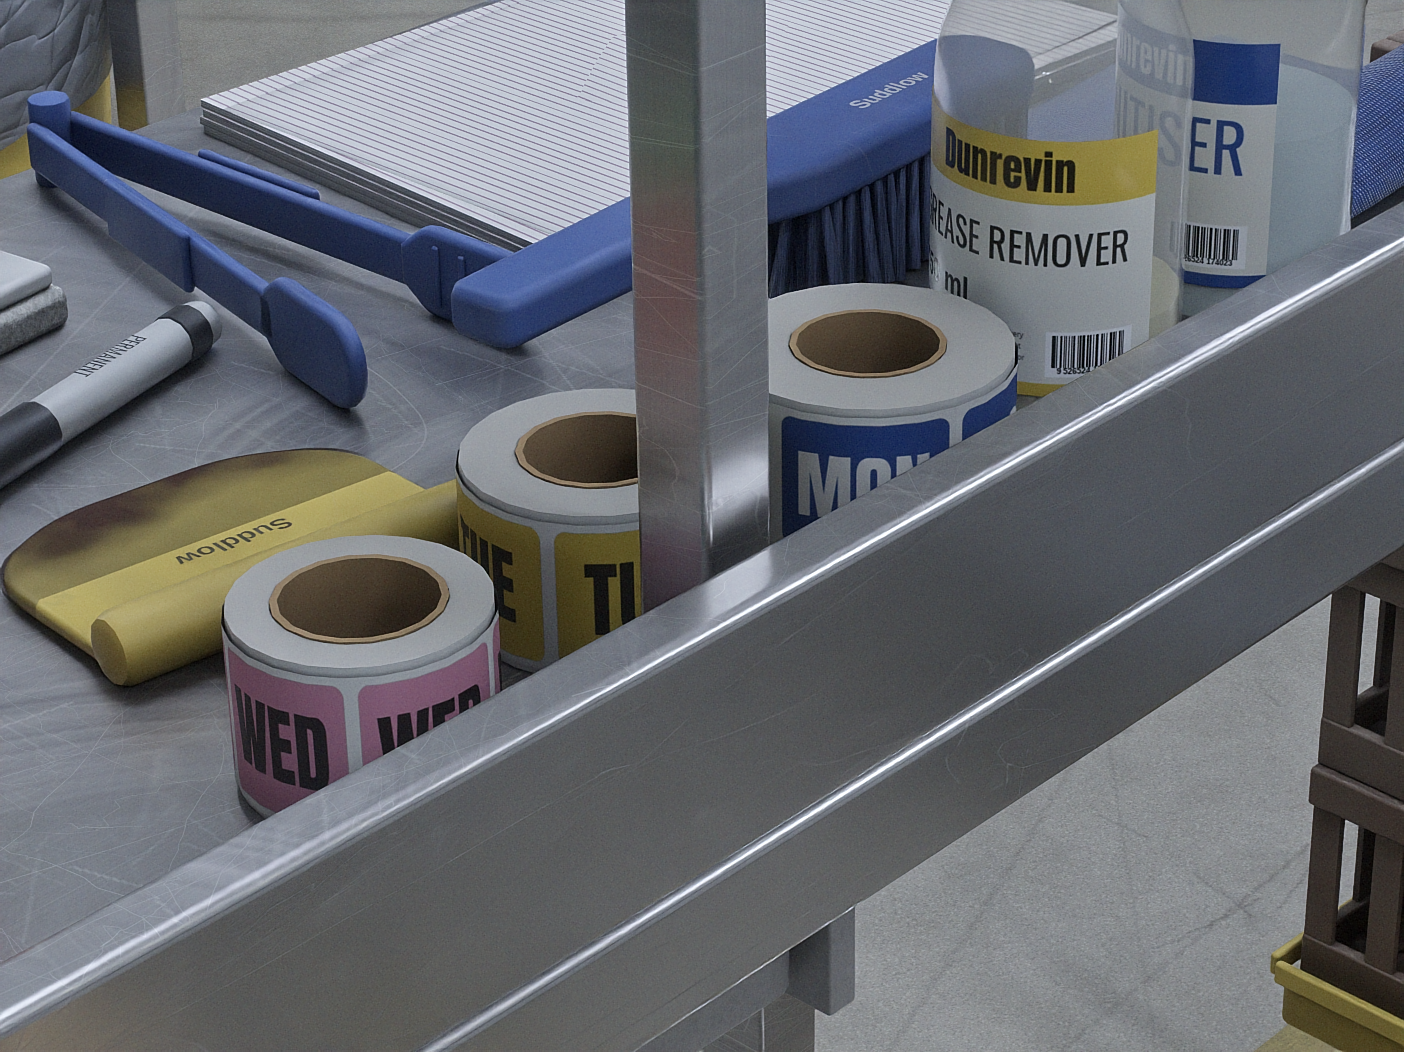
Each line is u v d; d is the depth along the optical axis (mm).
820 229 1171
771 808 900
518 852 830
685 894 886
